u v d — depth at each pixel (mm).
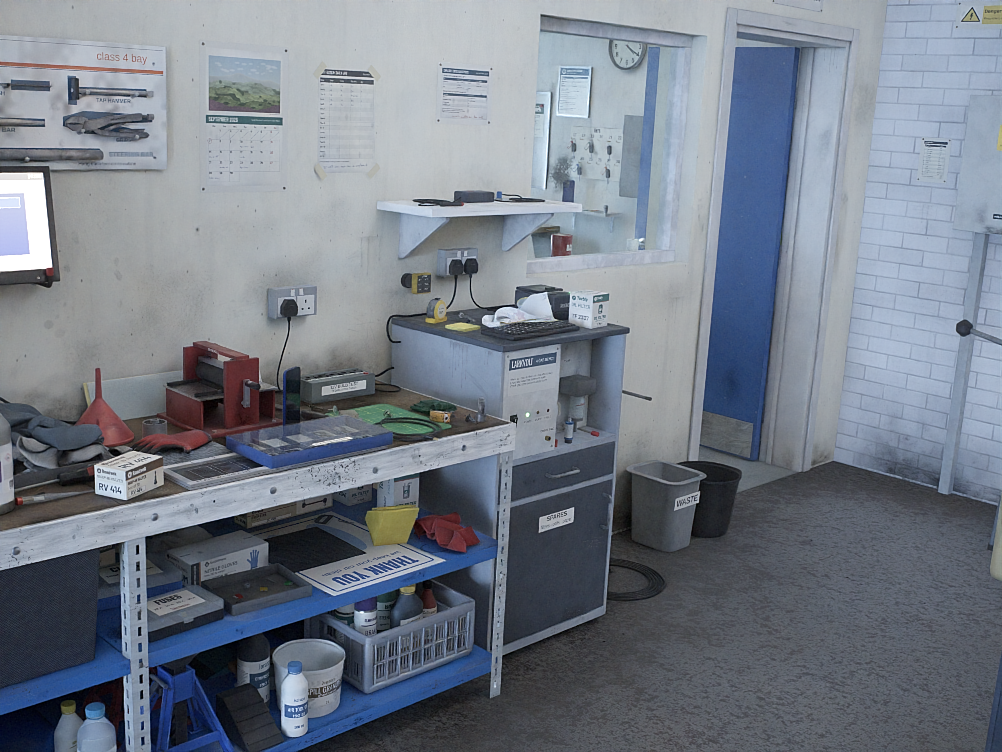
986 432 5360
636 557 4524
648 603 4102
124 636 2517
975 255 5243
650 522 4606
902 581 4410
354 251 3547
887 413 5708
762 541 4762
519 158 3959
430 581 3402
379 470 2898
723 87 4655
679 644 3793
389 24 3469
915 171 5448
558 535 3667
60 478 2524
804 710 3402
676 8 4380
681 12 4405
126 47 2903
